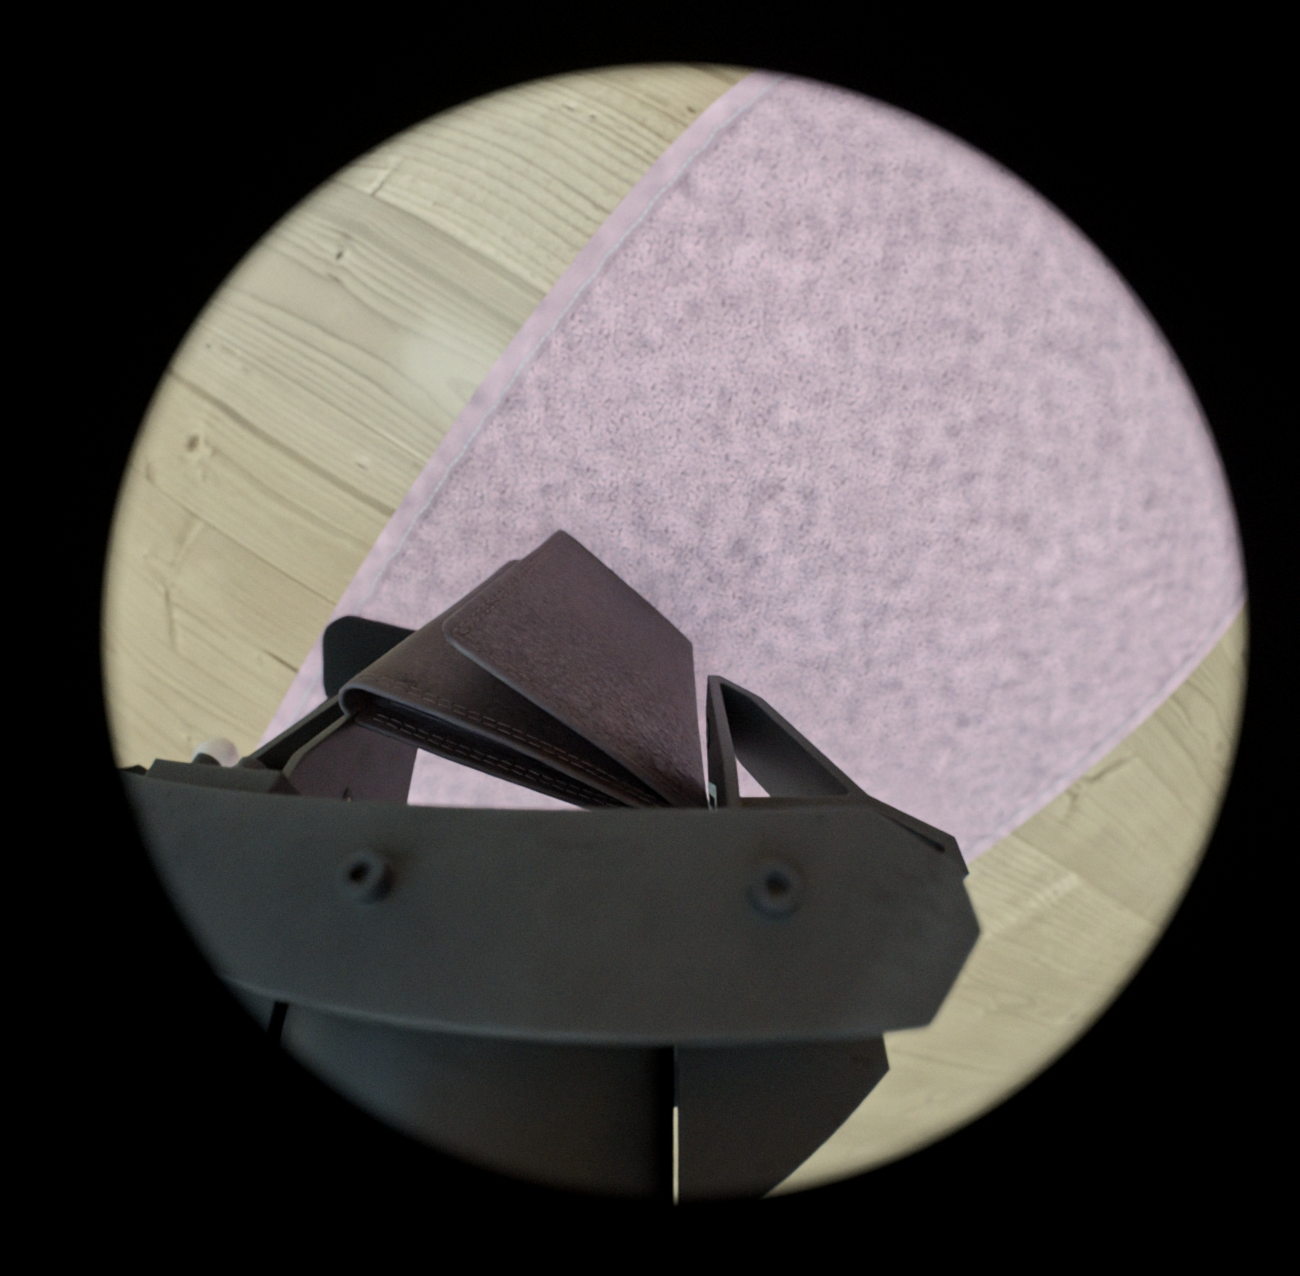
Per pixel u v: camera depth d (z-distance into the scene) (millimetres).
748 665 210
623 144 145
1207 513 185
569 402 173
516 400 172
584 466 181
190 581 199
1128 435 174
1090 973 313
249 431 176
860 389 171
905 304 160
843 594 199
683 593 199
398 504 189
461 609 100
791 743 98
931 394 171
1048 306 158
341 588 201
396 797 111
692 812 50
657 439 177
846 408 174
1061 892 274
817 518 188
